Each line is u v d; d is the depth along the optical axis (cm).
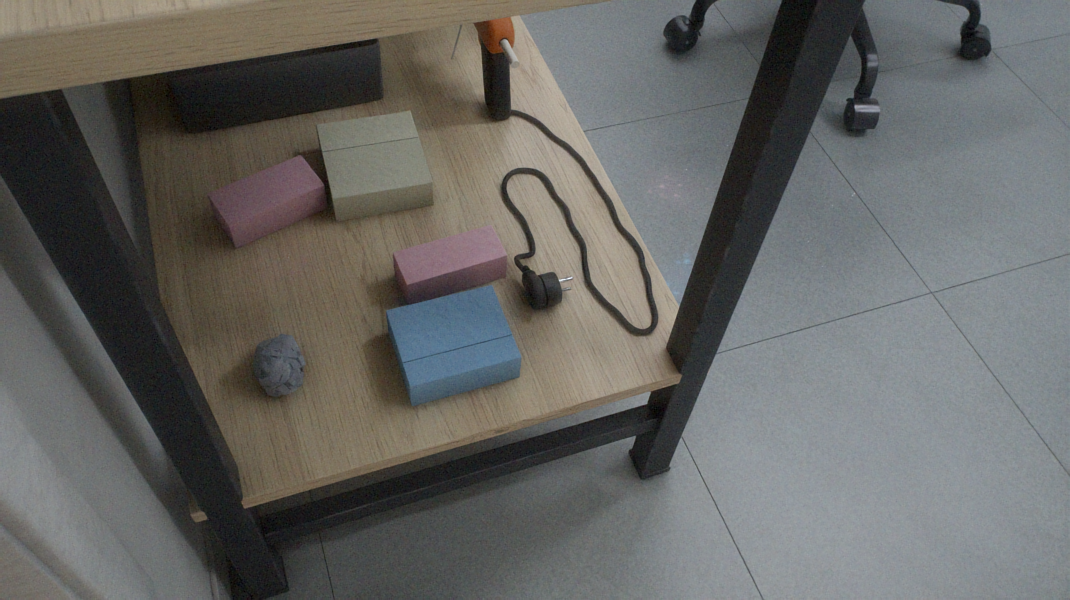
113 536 57.5
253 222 100.3
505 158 113.5
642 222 144.0
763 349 130.8
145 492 76.1
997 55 178.0
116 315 58.3
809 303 136.6
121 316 58.5
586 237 106.6
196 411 69.9
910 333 134.6
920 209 150.5
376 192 103.1
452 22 46.9
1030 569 113.4
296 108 114.3
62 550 48.1
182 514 90.0
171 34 41.9
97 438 65.0
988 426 125.8
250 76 108.1
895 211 149.8
